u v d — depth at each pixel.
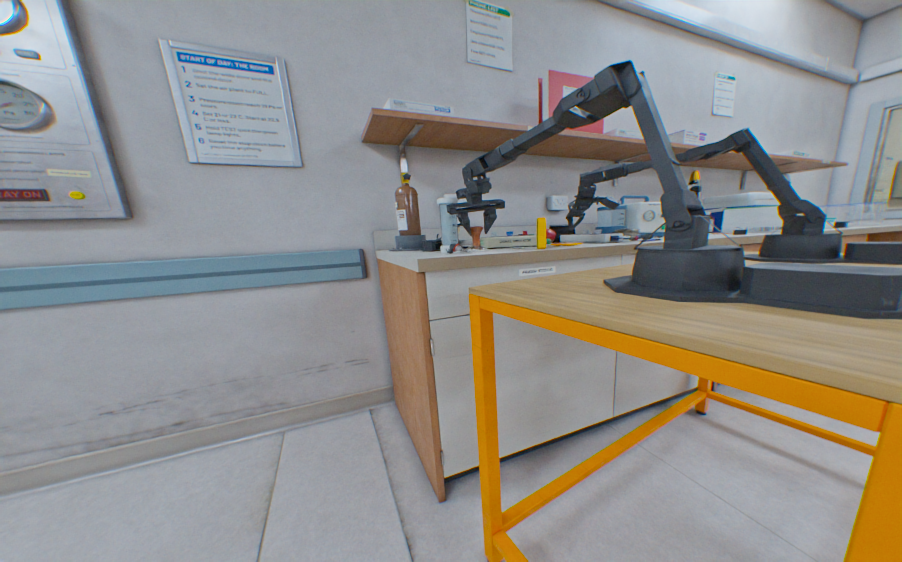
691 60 1.698
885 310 0.289
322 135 1.078
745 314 0.317
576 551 0.702
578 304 0.389
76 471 0.981
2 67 0.749
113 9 0.834
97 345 0.947
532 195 1.458
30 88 0.772
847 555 0.203
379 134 1.043
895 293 0.284
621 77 0.450
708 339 0.253
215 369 1.081
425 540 0.741
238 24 0.938
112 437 1.003
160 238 0.959
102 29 0.832
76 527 0.814
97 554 0.740
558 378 0.930
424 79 1.175
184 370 1.046
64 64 0.787
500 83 1.296
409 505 0.839
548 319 0.397
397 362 1.129
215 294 1.041
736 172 2.041
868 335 0.247
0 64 0.747
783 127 2.156
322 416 1.257
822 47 2.163
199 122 0.940
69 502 0.896
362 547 0.731
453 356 0.772
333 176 1.115
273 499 0.878
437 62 1.182
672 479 0.890
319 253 1.123
